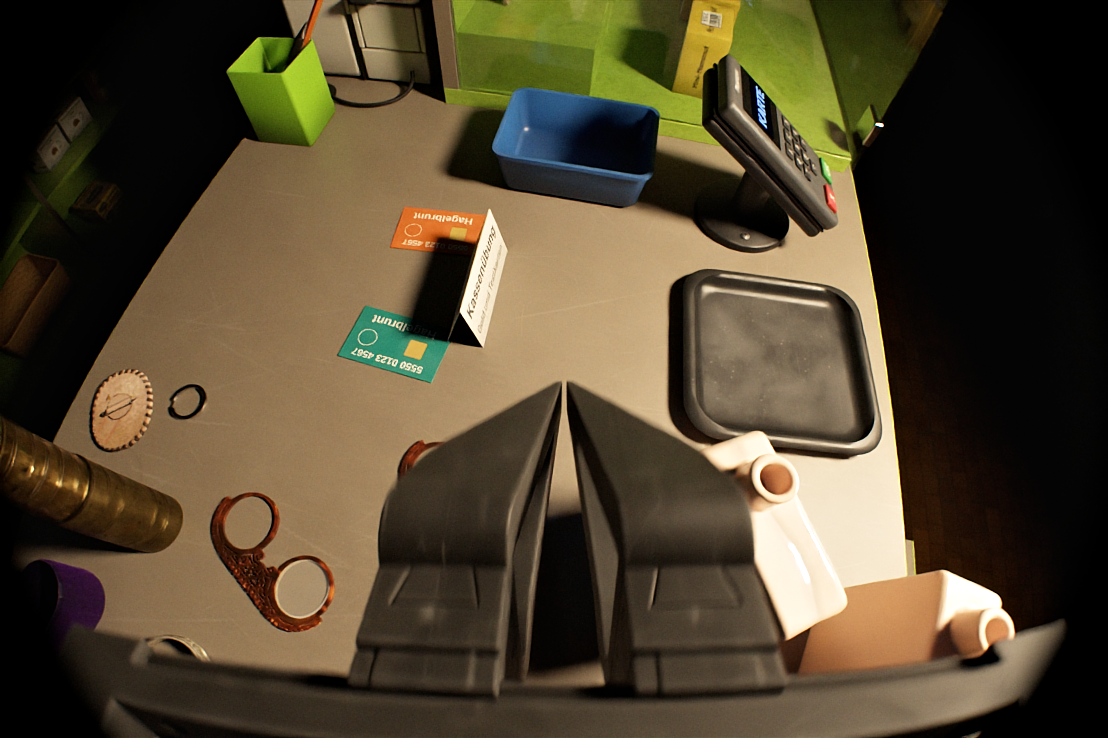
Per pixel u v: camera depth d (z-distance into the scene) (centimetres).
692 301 43.5
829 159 53.9
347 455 37.6
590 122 52.8
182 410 38.5
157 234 169.1
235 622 31.8
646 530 7.0
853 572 35.1
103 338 148.8
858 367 41.8
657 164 53.7
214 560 33.5
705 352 42.6
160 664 6.2
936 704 5.3
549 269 46.4
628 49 60.7
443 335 42.6
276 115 49.5
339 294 44.2
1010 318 169.4
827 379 42.0
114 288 157.8
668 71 58.8
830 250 49.3
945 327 165.3
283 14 203.7
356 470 37.1
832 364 42.7
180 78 173.8
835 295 44.9
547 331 43.4
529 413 11.3
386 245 46.9
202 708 5.5
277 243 46.6
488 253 42.8
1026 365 160.1
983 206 197.2
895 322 164.9
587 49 49.3
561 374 41.5
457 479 7.9
